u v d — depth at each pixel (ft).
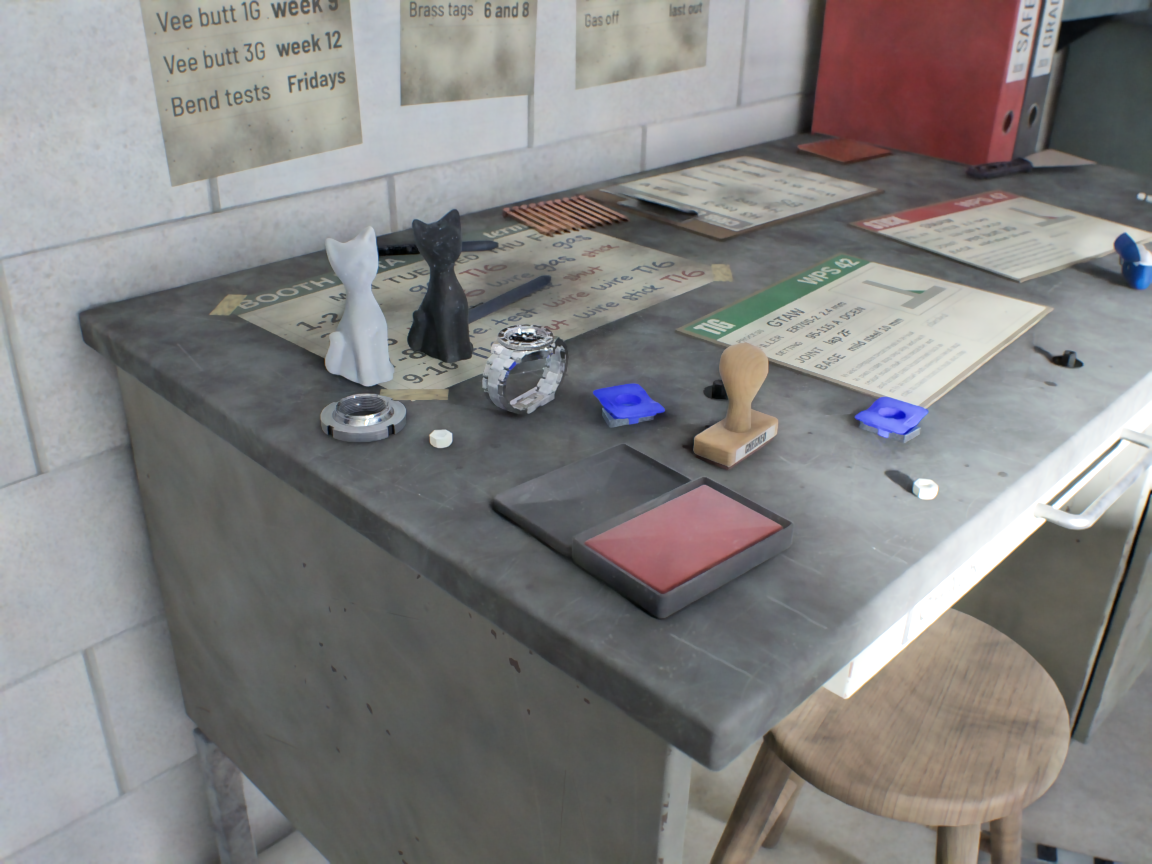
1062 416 2.557
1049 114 7.659
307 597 2.636
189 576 3.202
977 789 2.839
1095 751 5.006
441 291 2.660
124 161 3.005
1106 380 2.751
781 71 5.120
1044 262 3.577
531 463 2.292
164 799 3.918
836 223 3.934
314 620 2.651
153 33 2.929
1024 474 2.301
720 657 1.740
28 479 3.132
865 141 5.093
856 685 2.132
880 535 2.074
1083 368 2.816
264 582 2.800
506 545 2.013
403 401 2.540
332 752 2.851
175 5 2.945
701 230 3.770
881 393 2.625
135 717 3.700
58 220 2.929
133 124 2.986
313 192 3.504
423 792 2.530
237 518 2.790
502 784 2.243
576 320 3.013
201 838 4.119
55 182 2.887
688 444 2.385
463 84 3.770
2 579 3.169
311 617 2.658
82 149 2.908
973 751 2.973
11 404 3.011
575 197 4.024
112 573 3.439
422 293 3.174
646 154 4.624
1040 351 2.911
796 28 5.088
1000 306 3.188
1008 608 4.423
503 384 2.373
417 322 2.714
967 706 3.142
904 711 3.121
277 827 4.409
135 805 3.828
